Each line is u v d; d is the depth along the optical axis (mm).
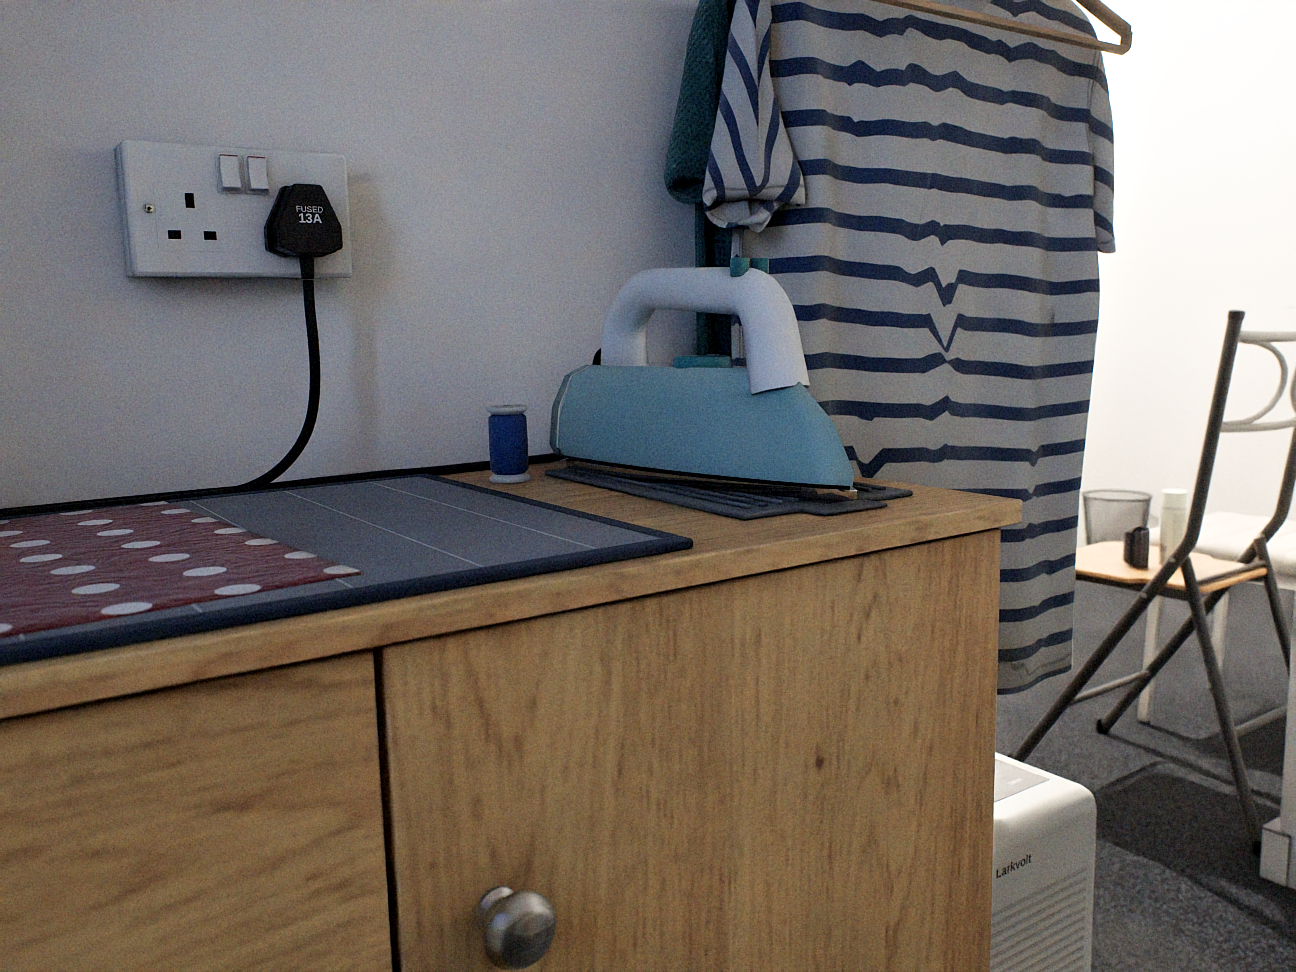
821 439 638
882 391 961
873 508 639
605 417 765
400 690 448
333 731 434
